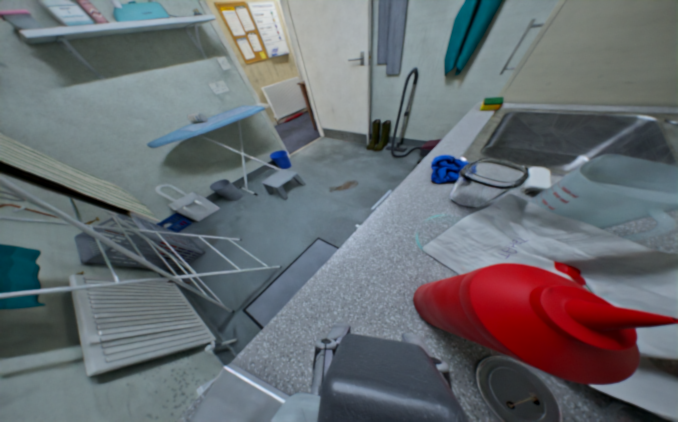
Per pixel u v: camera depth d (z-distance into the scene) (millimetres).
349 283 296
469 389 196
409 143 2159
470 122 645
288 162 2133
